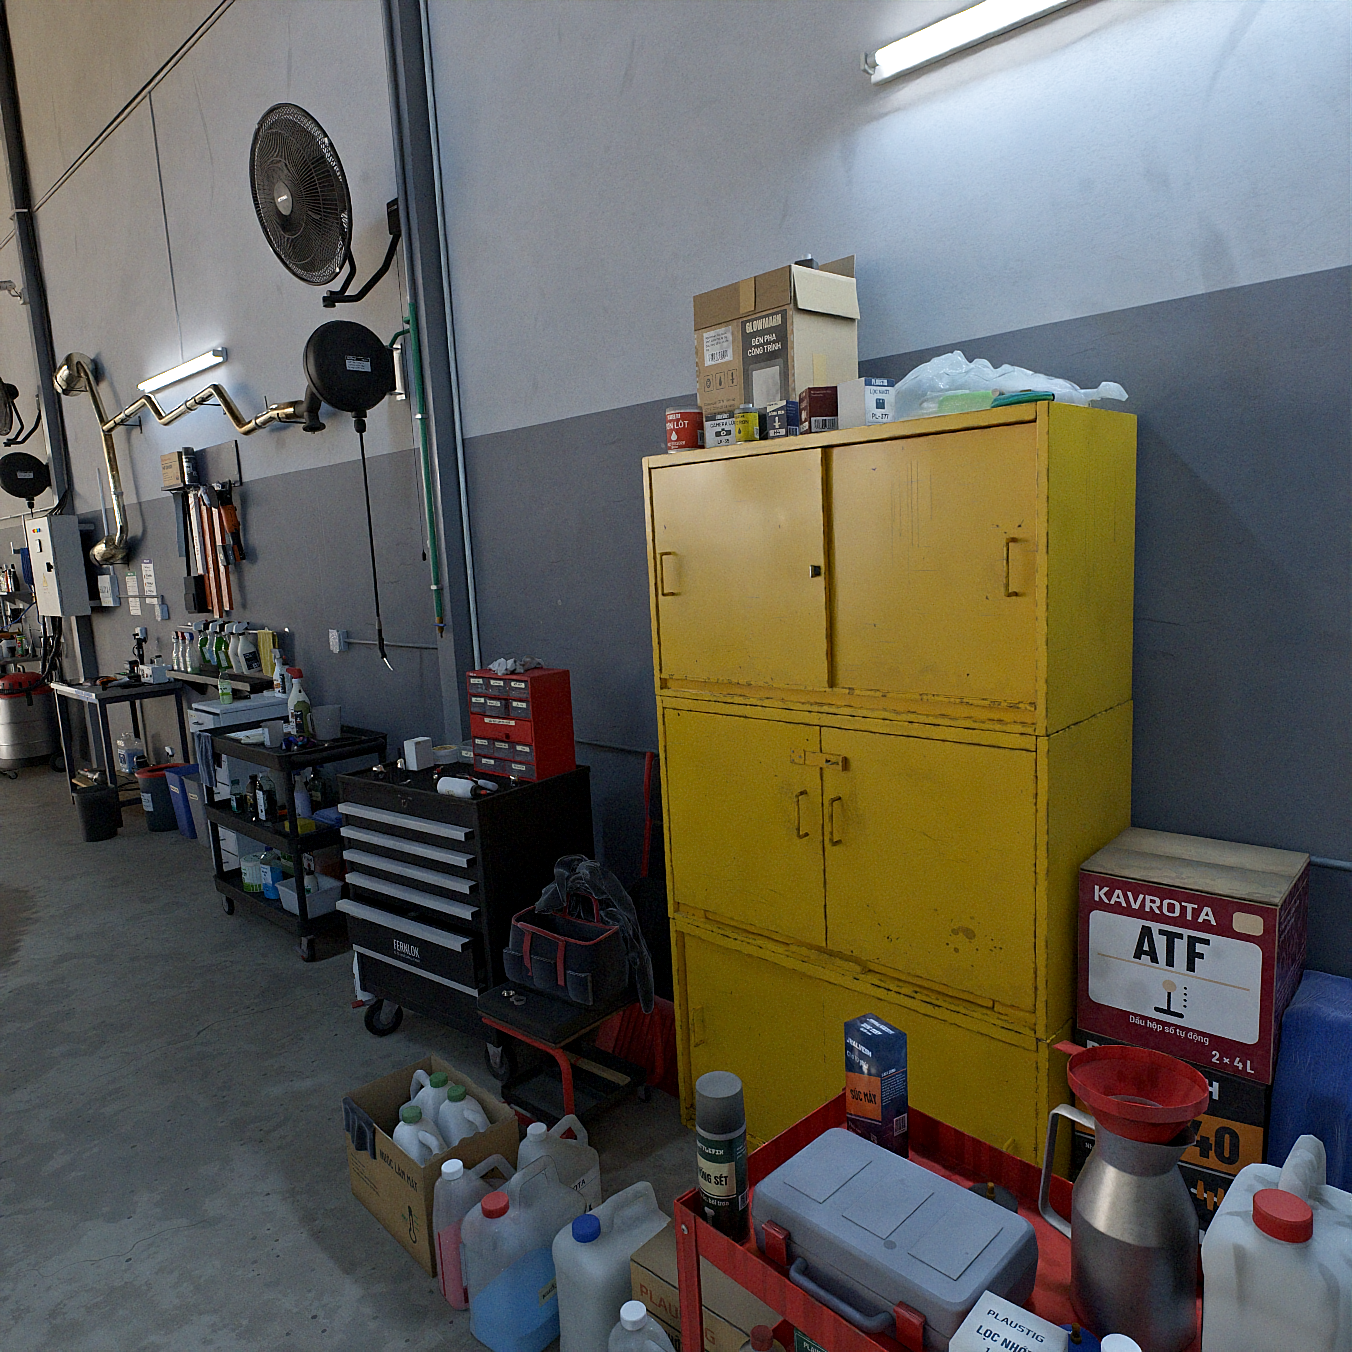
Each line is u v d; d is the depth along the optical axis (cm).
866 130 233.1
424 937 278.3
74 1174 254.5
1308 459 180.4
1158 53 187.9
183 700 621.9
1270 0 174.4
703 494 225.0
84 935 420.9
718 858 238.1
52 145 644.4
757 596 218.1
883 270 235.3
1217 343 188.0
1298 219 176.2
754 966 238.2
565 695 295.6
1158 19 187.1
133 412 576.1
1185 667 200.5
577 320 313.4
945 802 191.6
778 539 211.6
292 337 449.7
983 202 215.9
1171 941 173.5
